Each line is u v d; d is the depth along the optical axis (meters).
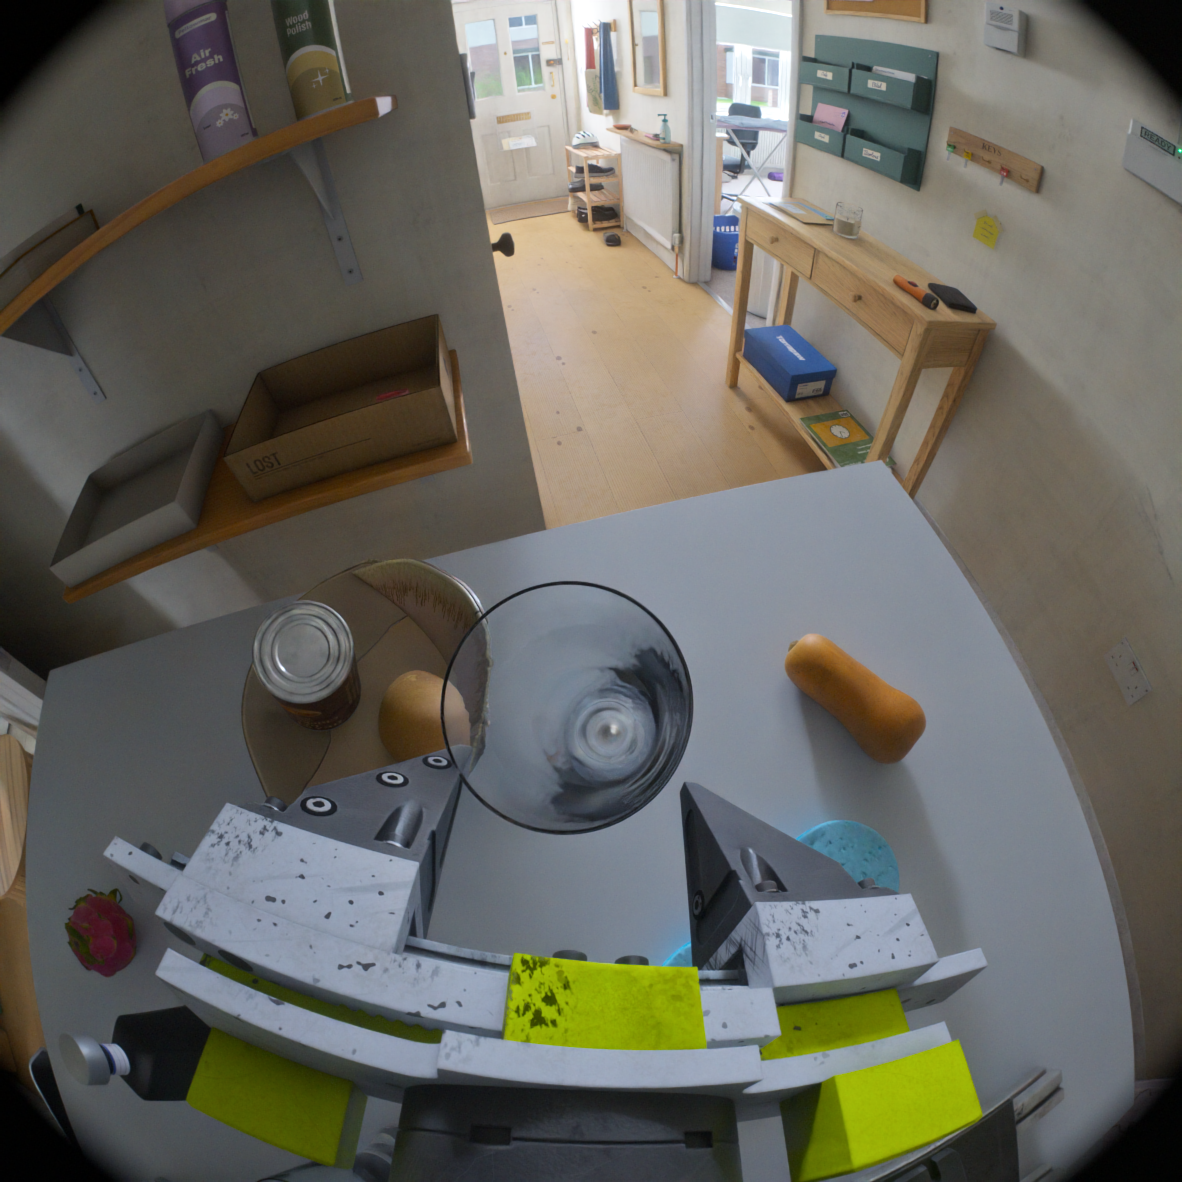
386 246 0.485
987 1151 0.129
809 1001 0.077
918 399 1.310
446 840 0.126
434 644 0.450
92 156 0.228
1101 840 0.793
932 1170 0.136
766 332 1.749
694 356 2.168
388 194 0.436
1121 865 0.709
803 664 0.391
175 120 0.258
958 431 1.188
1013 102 0.505
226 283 0.443
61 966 0.248
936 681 0.411
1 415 0.384
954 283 0.995
